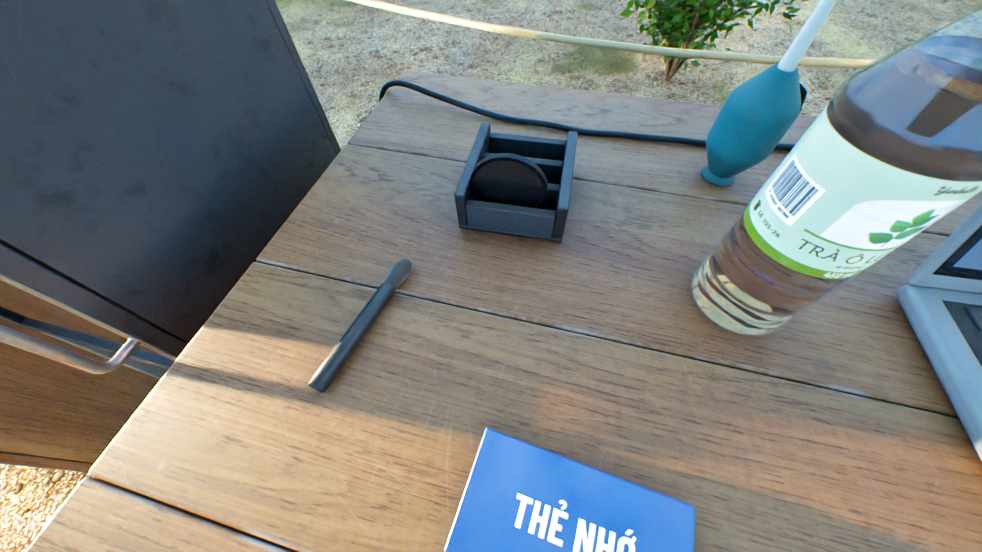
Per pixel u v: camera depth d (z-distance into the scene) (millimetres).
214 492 212
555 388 242
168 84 331
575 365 251
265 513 205
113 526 204
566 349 258
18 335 276
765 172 359
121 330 334
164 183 344
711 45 1522
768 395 236
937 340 240
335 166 380
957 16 2305
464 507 194
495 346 260
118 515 207
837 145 157
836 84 1883
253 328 273
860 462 213
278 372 253
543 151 352
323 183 365
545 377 246
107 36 284
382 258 308
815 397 235
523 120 408
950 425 224
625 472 213
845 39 2163
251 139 426
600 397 238
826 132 162
